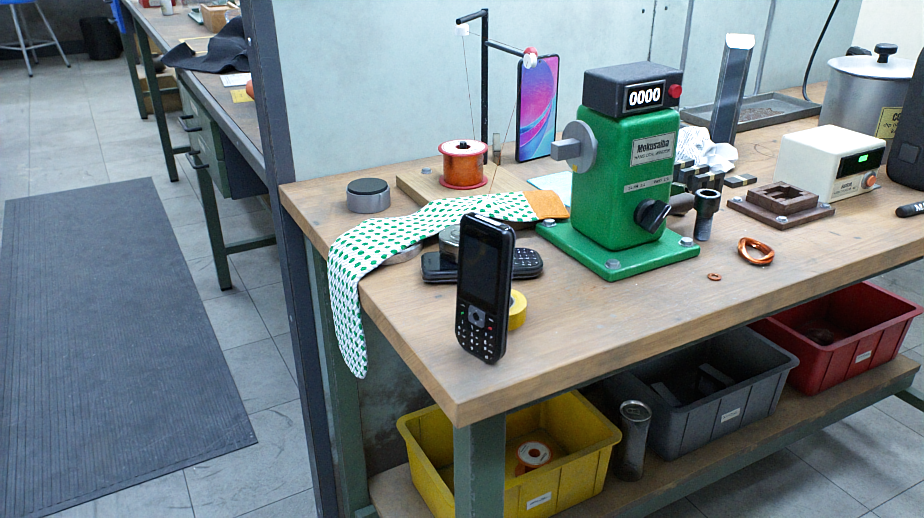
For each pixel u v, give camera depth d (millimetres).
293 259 1099
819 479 1648
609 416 1471
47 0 5665
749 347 1502
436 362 645
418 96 1091
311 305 1149
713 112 1096
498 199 918
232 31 1862
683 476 1322
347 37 1000
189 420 1840
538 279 780
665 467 1343
